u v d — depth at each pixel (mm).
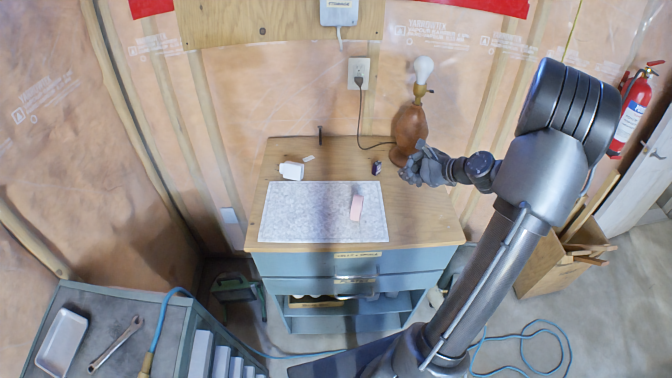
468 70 920
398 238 748
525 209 250
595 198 1162
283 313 1123
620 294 1383
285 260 767
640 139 1146
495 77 931
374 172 914
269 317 1414
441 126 1086
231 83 913
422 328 366
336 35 814
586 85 214
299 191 860
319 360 583
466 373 341
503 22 811
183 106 968
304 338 1340
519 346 1252
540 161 246
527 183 256
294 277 849
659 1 624
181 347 470
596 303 1368
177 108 985
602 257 1622
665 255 1558
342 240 737
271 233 747
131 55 785
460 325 311
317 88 981
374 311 1142
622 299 1353
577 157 228
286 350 1288
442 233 759
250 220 781
